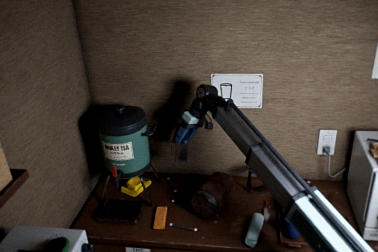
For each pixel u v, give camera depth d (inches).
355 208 55.94
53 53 52.61
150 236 55.31
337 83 57.53
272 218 57.48
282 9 53.67
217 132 64.64
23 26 45.62
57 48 53.64
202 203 56.41
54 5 52.55
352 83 57.19
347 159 63.40
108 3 56.94
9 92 43.31
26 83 46.52
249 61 57.94
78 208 61.48
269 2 53.48
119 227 57.32
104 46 60.29
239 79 59.50
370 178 48.92
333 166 64.43
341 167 64.29
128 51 60.09
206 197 55.56
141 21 57.49
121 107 57.59
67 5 56.19
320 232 39.28
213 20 55.82
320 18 53.48
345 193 61.95
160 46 58.92
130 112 58.40
